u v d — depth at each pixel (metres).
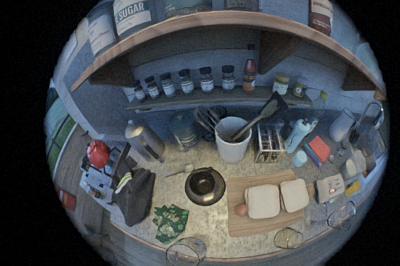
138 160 0.466
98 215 0.641
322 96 0.316
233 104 0.534
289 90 0.418
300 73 0.373
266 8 0.203
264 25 0.099
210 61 0.381
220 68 0.402
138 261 0.409
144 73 0.401
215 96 0.401
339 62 0.261
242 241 0.238
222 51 0.349
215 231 0.272
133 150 0.507
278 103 0.294
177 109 0.556
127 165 0.418
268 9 0.205
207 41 0.321
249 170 0.416
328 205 0.238
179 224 0.259
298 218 0.242
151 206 0.325
